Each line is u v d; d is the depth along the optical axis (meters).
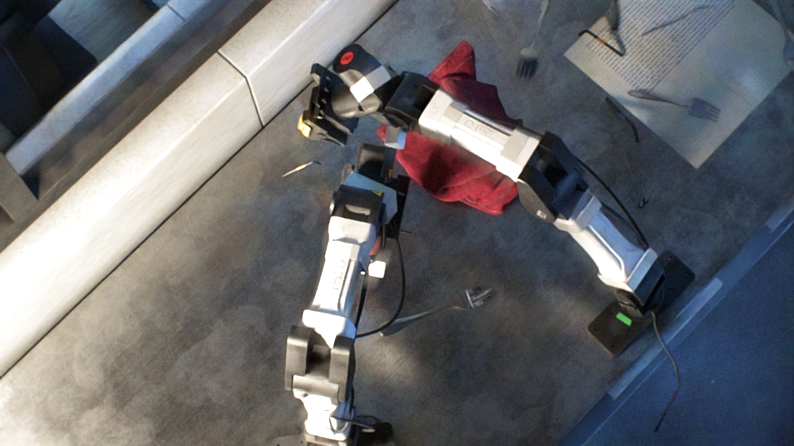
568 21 2.968
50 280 2.709
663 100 2.903
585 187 2.534
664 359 3.439
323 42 2.893
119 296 2.846
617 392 2.794
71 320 2.836
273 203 2.886
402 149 2.892
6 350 2.771
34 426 2.780
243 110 2.832
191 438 2.760
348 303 2.359
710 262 2.813
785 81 2.911
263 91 2.841
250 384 2.785
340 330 2.331
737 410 3.583
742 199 2.846
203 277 2.849
